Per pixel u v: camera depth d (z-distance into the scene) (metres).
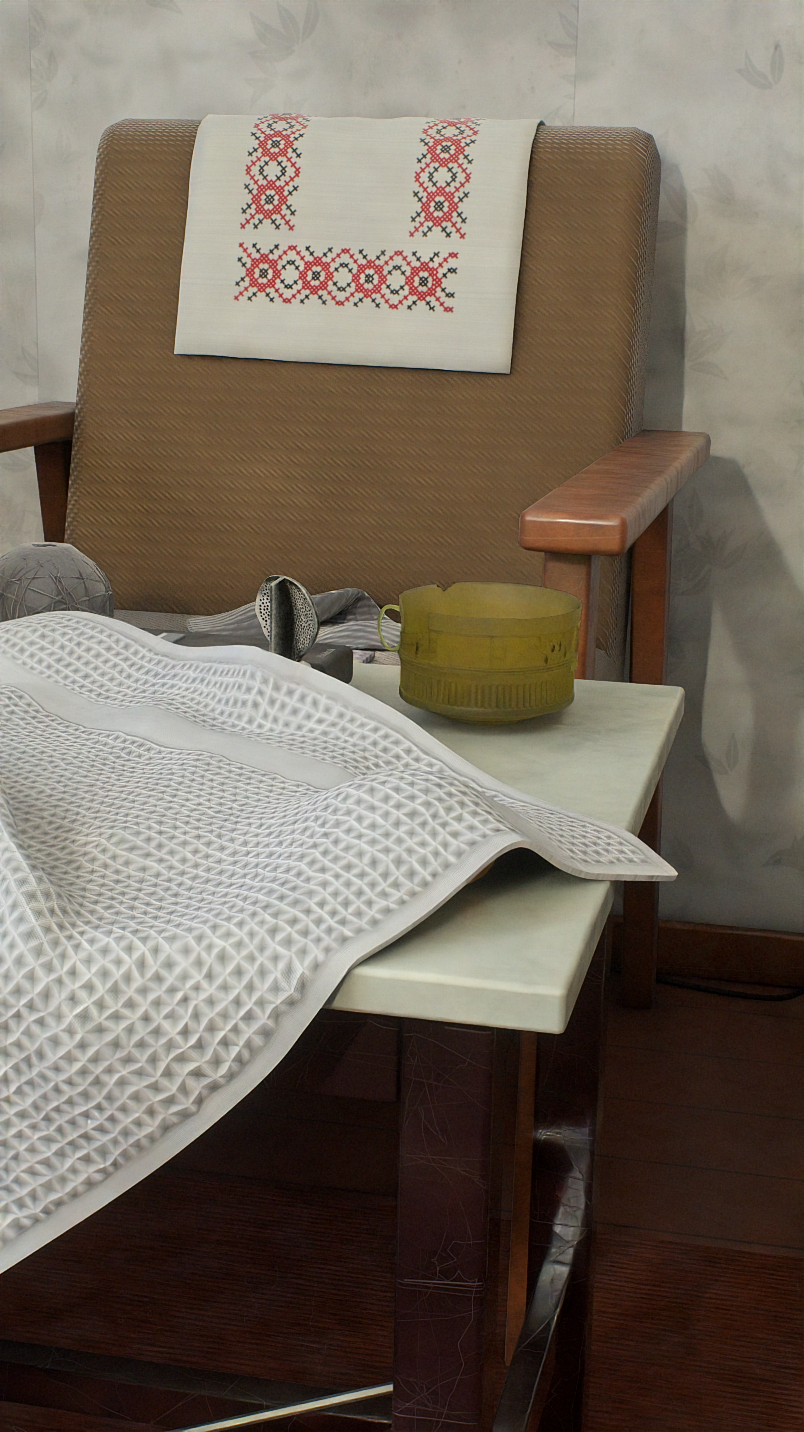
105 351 1.804
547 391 1.721
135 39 1.942
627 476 1.407
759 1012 1.956
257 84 1.926
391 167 1.747
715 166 1.853
